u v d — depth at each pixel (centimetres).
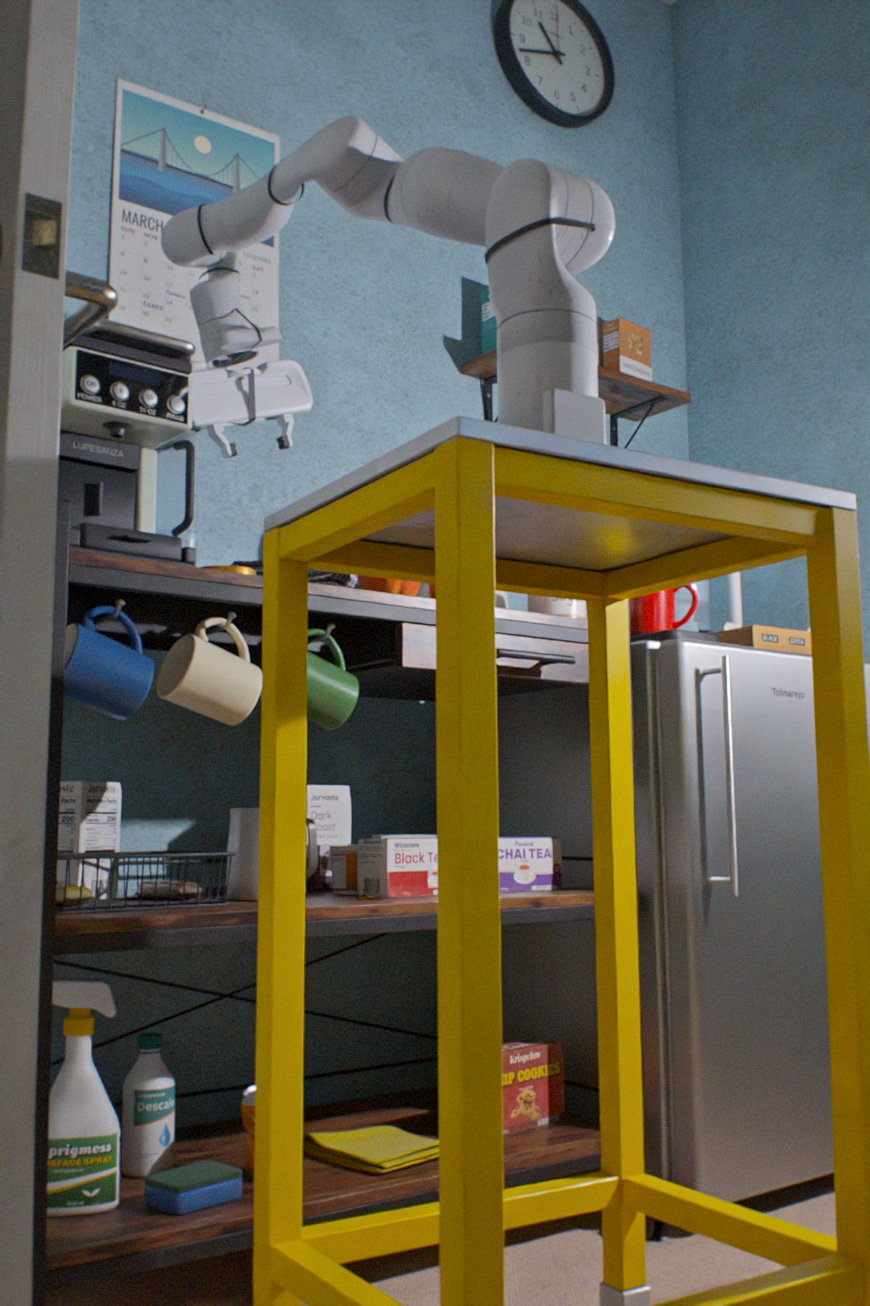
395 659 155.2
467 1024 81.3
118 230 186.0
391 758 205.8
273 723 110.4
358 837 200.1
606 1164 125.9
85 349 140.9
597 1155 163.2
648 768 177.2
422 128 225.8
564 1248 161.8
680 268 265.9
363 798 201.5
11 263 80.4
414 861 162.8
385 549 118.5
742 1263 155.0
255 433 197.0
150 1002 176.0
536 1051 173.2
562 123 245.8
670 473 97.0
